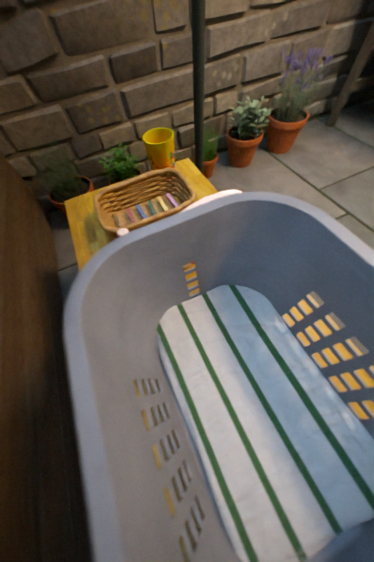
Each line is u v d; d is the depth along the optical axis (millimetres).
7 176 993
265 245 319
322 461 275
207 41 1058
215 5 961
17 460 462
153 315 355
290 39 1208
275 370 328
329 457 273
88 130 1143
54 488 525
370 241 1039
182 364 352
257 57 1199
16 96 931
